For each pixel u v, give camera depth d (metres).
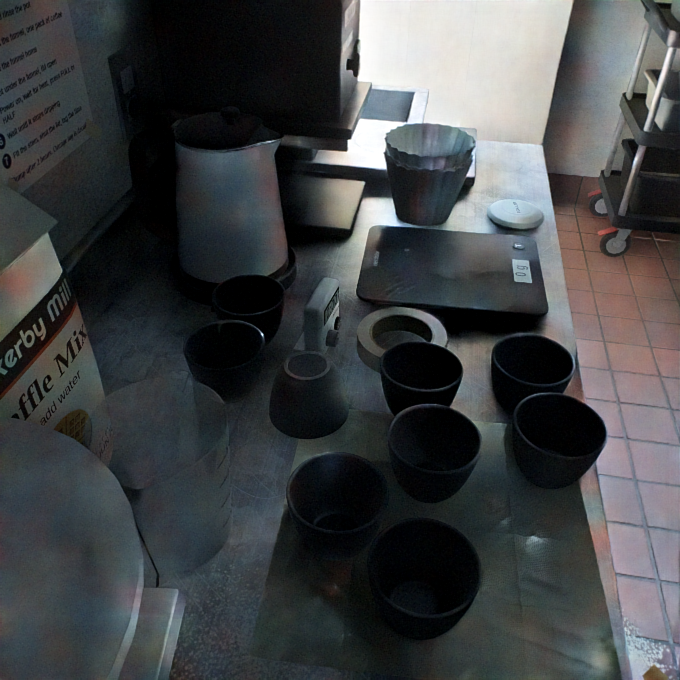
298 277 0.974
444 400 0.697
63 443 0.393
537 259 0.983
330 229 1.045
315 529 0.550
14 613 0.311
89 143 0.848
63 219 0.810
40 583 0.323
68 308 0.560
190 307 0.911
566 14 2.499
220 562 0.603
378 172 1.207
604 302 2.519
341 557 0.584
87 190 0.857
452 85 2.727
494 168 1.287
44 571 0.329
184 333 0.866
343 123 0.939
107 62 0.868
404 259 0.977
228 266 0.884
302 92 0.919
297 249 1.036
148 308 0.908
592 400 2.097
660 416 2.044
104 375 0.799
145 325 0.878
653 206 2.638
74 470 0.377
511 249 1.004
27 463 0.382
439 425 0.676
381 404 0.768
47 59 0.727
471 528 0.635
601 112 2.861
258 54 0.898
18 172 0.701
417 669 0.529
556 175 3.057
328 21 0.857
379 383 0.796
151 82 1.002
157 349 0.839
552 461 0.622
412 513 0.647
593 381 2.165
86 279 0.840
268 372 0.809
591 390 2.131
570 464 0.620
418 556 0.577
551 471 0.634
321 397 0.700
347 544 0.561
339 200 1.117
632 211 2.677
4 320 0.483
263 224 0.876
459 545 0.550
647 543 1.685
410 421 0.669
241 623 0.559
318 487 0.627
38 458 0.385
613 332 2.373
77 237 0.847
